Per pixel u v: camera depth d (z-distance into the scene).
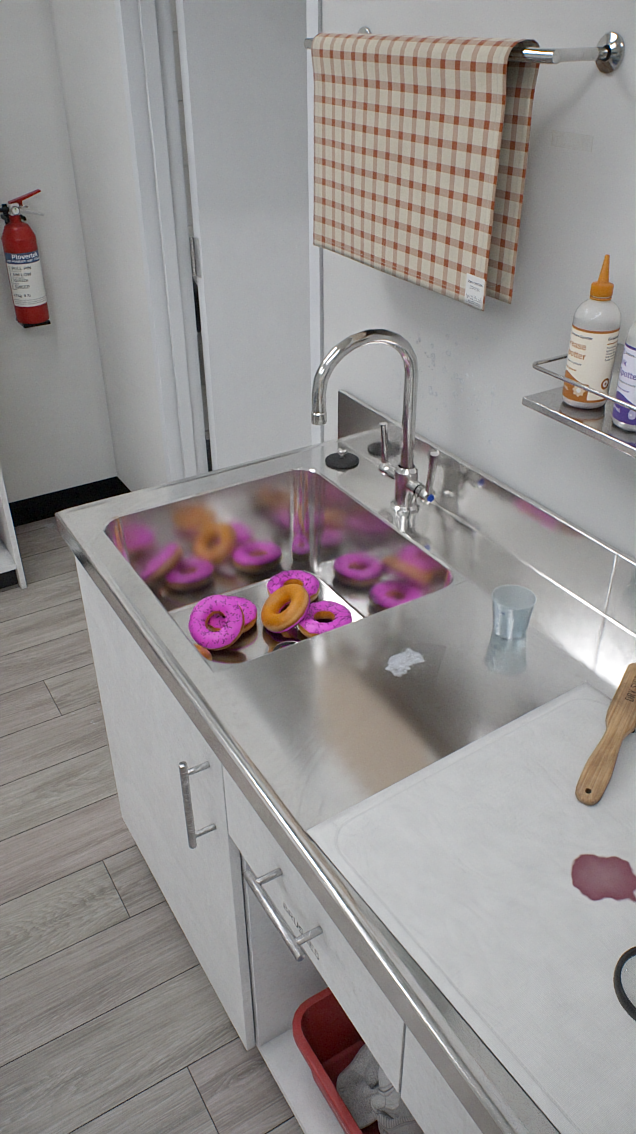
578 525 1.336
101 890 1.984
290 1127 1.561
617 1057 0.765
